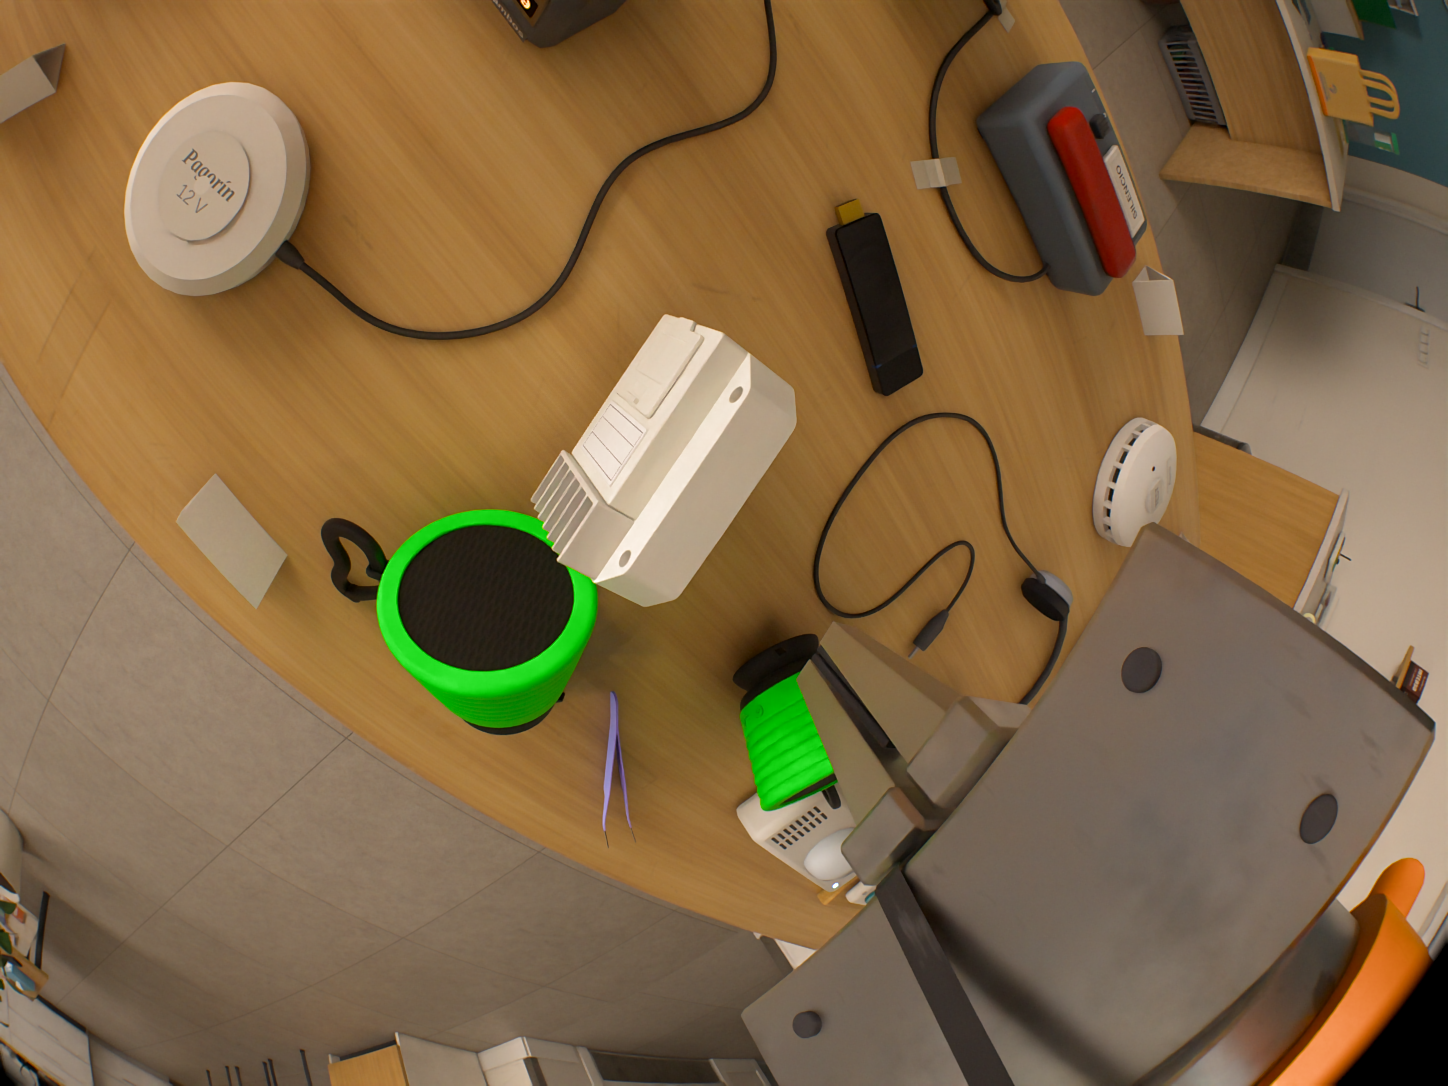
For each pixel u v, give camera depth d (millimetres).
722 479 233
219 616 267
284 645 284
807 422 350
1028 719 81
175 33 180
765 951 2042
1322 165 1026
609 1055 2015
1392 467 1176
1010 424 408
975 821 80
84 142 176
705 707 384
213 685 1060
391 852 1322
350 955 1388
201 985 1233
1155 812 56
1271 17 870
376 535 287
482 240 268
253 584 245
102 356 213
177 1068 1320
